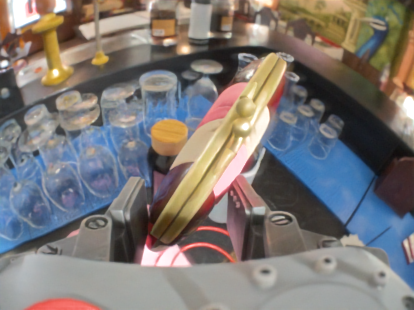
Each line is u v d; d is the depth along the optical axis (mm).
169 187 99
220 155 83
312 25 3564
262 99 86
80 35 3873
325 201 465
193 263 367
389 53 2418
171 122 313
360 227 414
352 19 2734
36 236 341
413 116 1413
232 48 679
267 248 60
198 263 368
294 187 501
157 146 296
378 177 543
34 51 3557
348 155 586
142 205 105
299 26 2173
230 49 678
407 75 2264
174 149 297
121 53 588
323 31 3428
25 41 3180
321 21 3337
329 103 660
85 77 480
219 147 83
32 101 407
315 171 530
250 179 333
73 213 396
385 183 445
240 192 96
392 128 468
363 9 2409
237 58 757
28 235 336
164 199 98
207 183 83
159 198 105
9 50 1693
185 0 2895
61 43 3898
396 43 2185
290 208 460
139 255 88
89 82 477
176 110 652
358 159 579
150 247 128
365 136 576
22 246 321
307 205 467
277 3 3943
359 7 2456
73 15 3594
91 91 497
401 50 2158
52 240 352
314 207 464
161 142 287
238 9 3861
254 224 81
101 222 72
